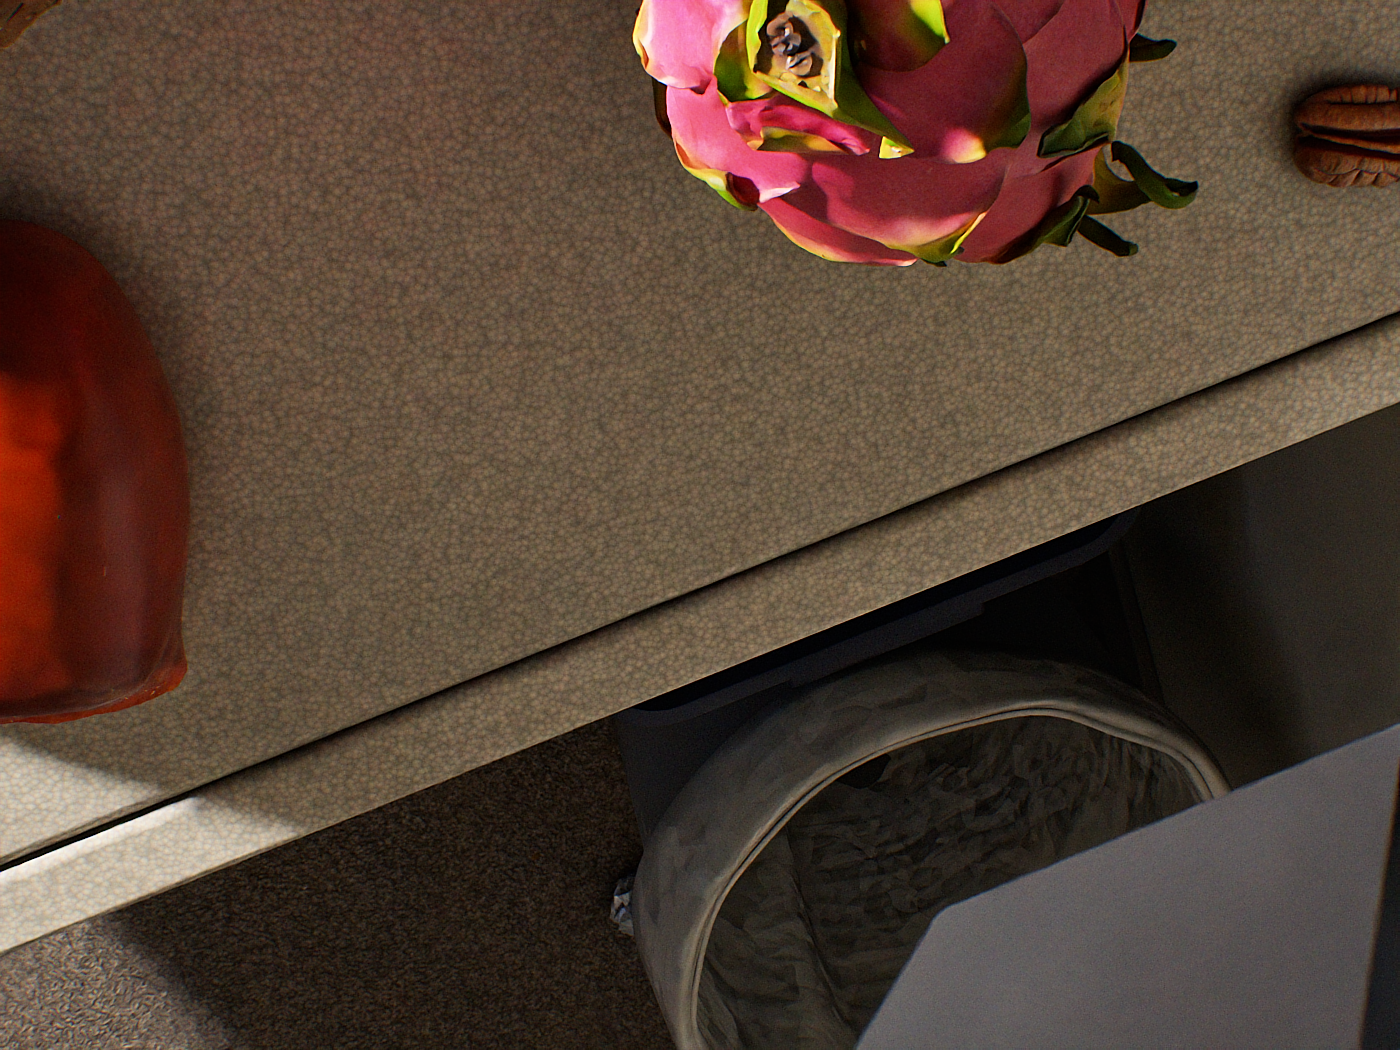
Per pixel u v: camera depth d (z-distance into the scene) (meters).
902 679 1.144
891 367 0.427
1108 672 1.200
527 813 1.602
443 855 1.605
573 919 1.659
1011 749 1.506
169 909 1.579
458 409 0.413
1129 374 0.439
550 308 0.406
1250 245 0.430
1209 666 1.374
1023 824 1.468
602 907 1.659
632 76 0.388
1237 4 0.404
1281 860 0.051
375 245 0.394
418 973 1.654
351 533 0.421
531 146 0.390
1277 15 0.407
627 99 0.390
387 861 1.598
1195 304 0.434
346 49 0.375
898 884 1.491
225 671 0.430
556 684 0.448
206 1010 1.631
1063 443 0.446
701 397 0.422
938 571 0.453
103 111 0.372
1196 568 1.303
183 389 0.400
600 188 0.397
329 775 0.447
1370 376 0.451
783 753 1.141
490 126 0.387
